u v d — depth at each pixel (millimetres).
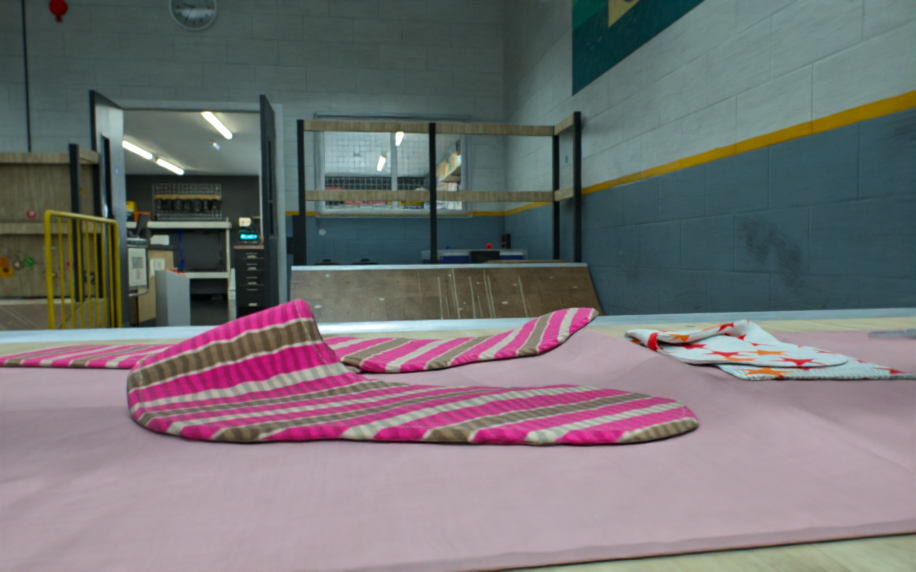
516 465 191
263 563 132
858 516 152
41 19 5977
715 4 2823
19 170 4544
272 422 225
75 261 4237
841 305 2129
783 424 215
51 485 179
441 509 159
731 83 2716
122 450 211
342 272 4085
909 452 195
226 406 251
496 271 4236
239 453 206
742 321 422
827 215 2184
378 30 6460
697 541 140
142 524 152
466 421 222
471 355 374
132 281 6594
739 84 2661
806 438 203
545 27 5244
